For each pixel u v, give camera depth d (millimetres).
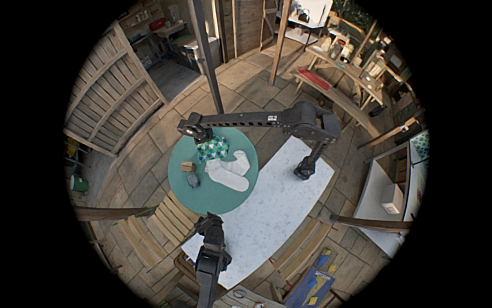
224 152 737
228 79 2013
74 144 1096
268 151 1522
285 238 589
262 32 1935
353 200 1262
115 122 1171
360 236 1049
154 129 1639
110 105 1039
